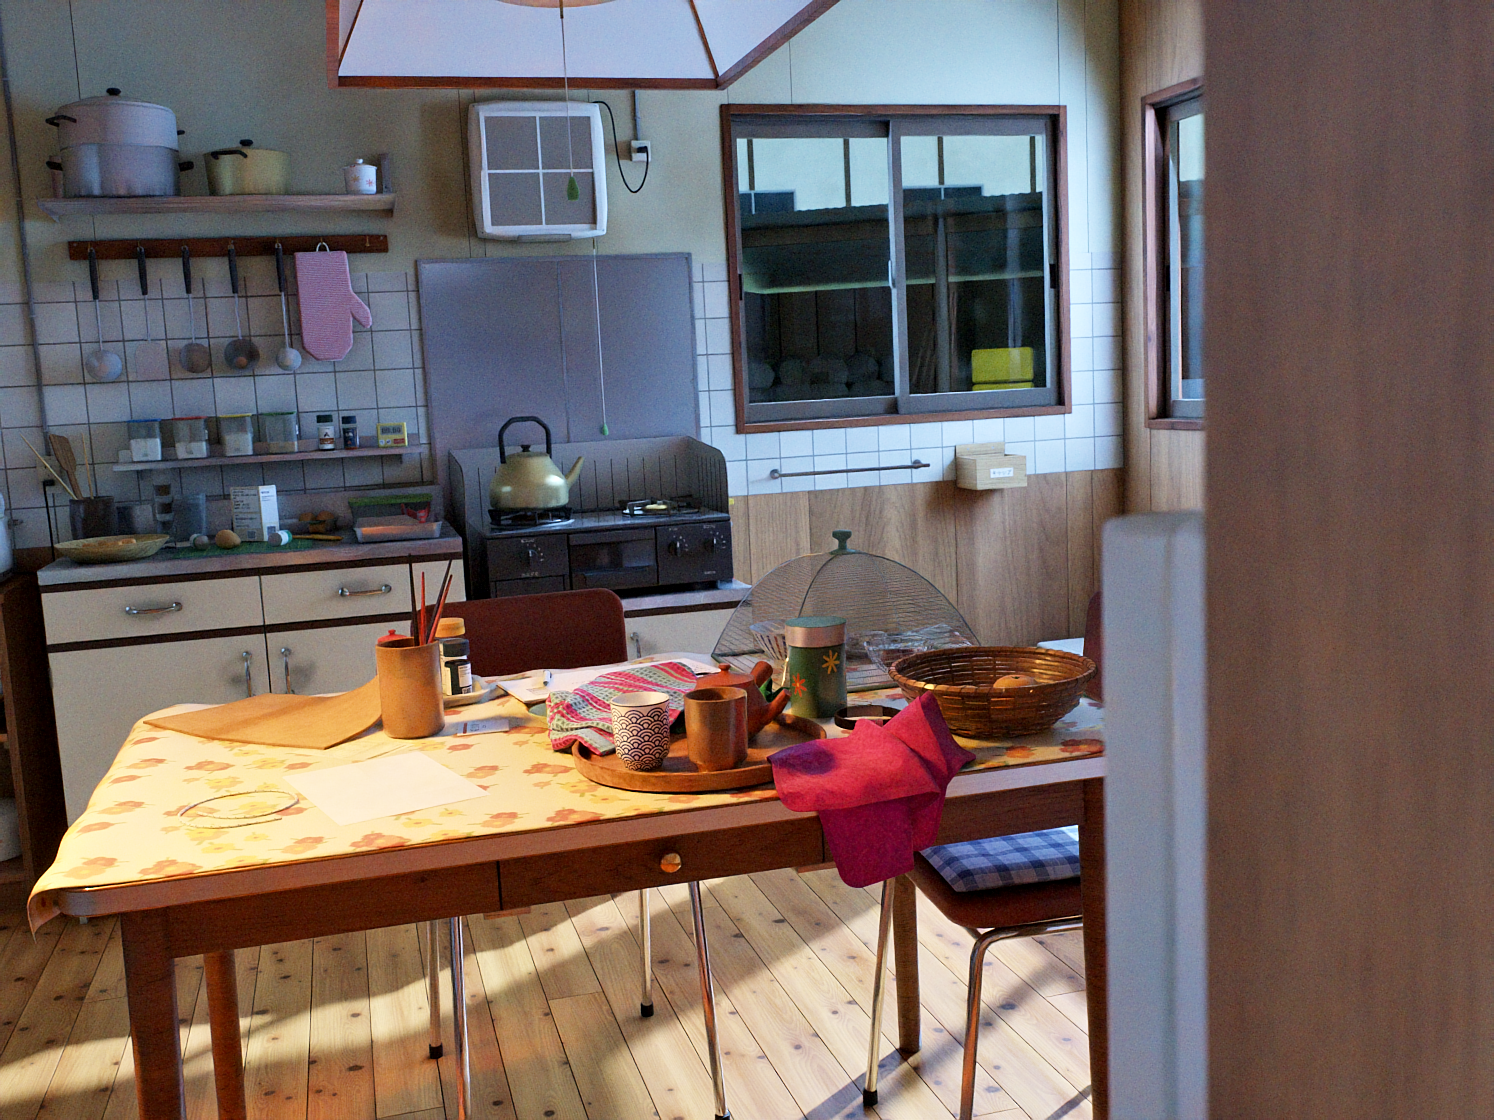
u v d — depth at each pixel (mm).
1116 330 4287
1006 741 1685
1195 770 278
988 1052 2381
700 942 2166
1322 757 195
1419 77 167
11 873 3262
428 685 1835
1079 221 4213
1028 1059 2351
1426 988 179
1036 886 1864
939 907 1880
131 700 3127
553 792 1568
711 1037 2172
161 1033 1412
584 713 1794
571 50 1992
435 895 1486
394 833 1449
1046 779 1598
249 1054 2505
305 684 3225
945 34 4032
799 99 3938
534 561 3307
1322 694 194
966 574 4245
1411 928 181
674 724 1794
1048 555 4313
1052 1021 2480
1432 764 175
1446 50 163
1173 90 3925
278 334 3638
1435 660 173
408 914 1481
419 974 2810
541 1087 2337
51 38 3420
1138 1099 312
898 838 1520
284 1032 2585
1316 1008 201
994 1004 2557
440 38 1937
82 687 3096
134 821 1516
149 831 1488
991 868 1862
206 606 3147
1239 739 213
